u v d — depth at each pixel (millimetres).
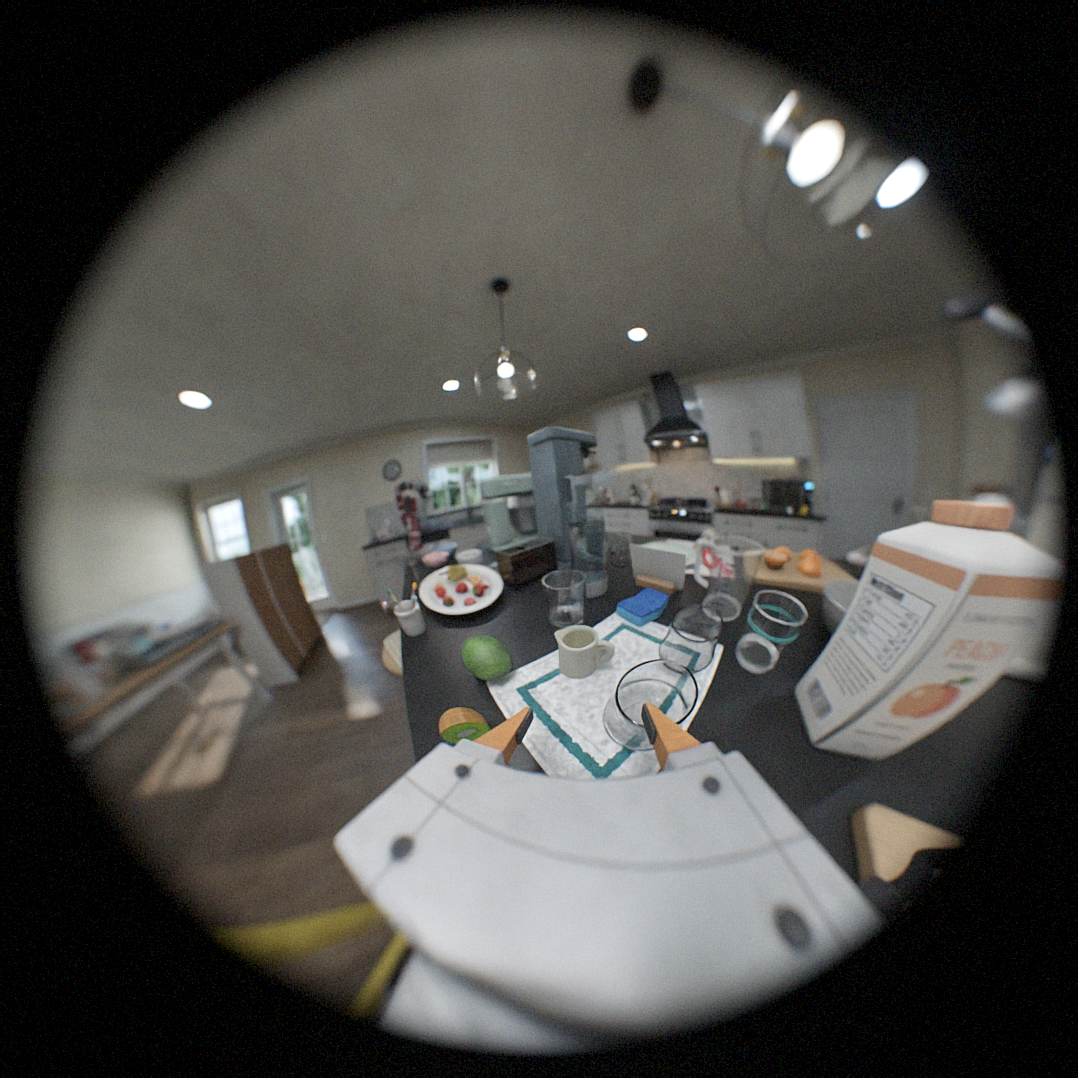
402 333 592
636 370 1522
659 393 1592
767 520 802
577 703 161
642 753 72
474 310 629
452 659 252
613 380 1854
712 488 1614
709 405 1131
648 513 1893
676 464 1955
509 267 336
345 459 1603
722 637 175
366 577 1965
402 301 348
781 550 236
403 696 700
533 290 528
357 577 1861
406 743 377
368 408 1274
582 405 2771
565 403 2676
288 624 504
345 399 897
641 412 1873
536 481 631
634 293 468
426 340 771
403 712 573
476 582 545
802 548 513
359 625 1371
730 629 180
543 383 1973
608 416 2239
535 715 149
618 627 298
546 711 154
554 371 1690
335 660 741
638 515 2034
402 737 403
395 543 1831
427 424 2349
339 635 1079
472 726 108
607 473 2898
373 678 753
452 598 430
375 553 1668
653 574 406
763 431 741
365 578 1953
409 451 2272
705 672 134
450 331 772
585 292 535
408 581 600
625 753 78
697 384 1298
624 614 312
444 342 874
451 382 1527
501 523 853
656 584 383
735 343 519
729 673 112
